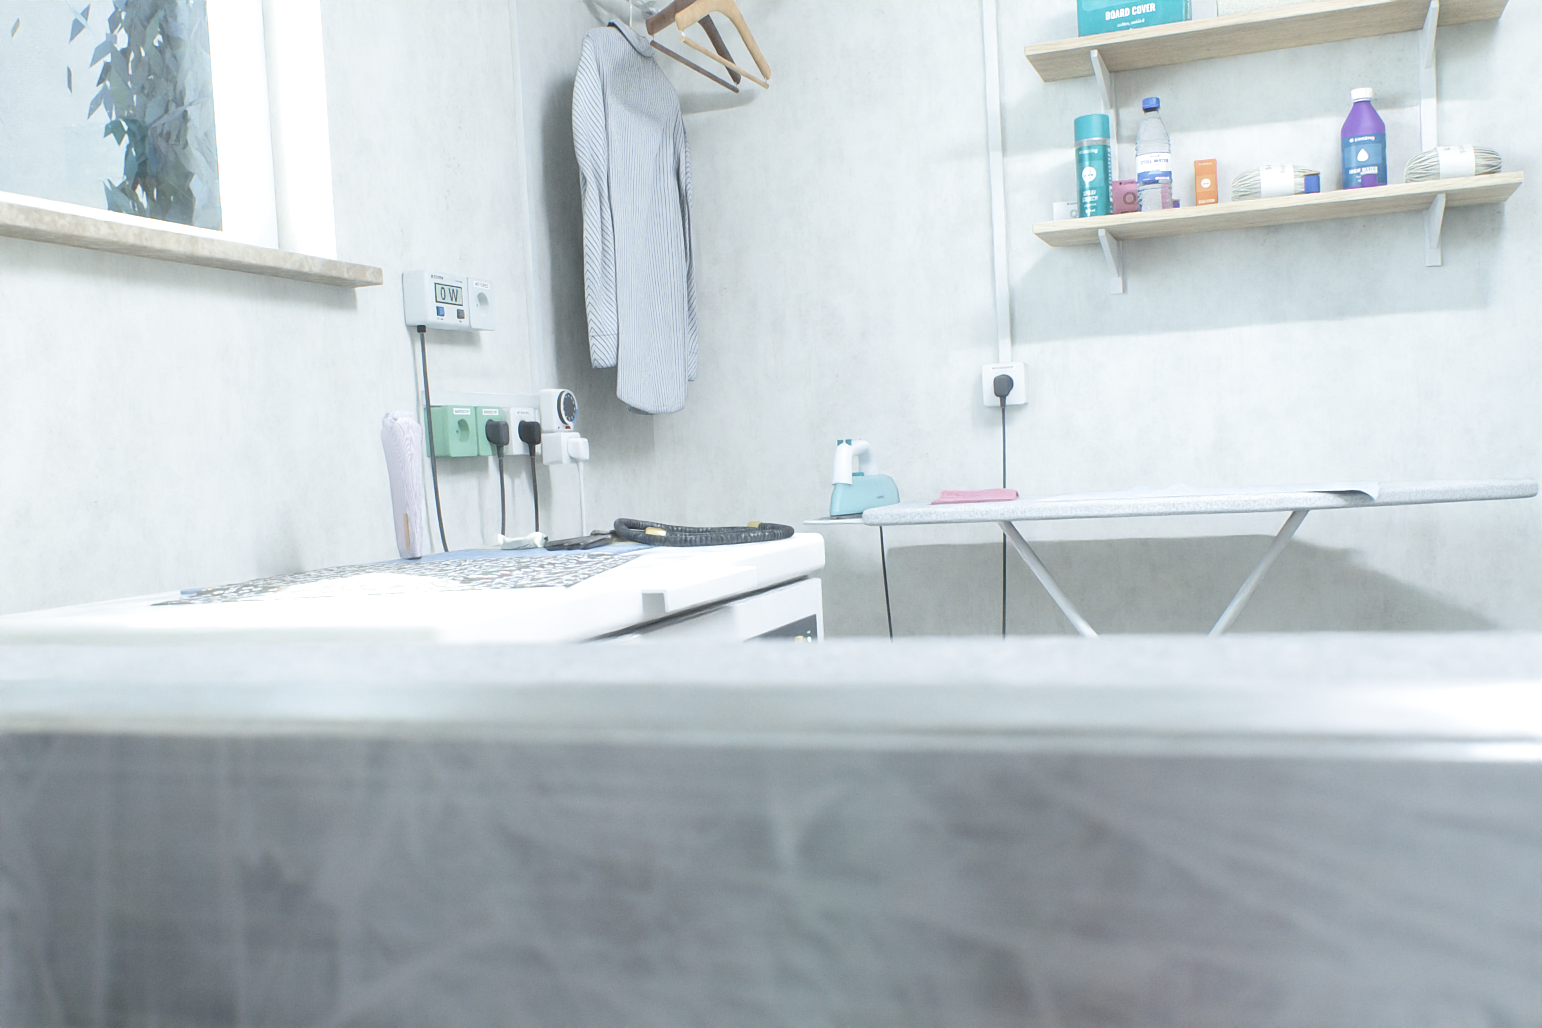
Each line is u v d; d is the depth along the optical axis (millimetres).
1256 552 2783
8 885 312
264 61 2178
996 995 239
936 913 243
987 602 2969
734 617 1750
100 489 1722
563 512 2798
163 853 299
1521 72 2579
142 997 301
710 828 257
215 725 296
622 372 2712
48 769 310
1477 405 2636
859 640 378
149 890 300
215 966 295
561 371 2810
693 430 3170
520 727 272
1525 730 215
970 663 327
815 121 3032
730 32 3084
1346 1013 221
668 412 2934
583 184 2676
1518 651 303
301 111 2167
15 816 312
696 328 3105
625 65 2809
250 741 291
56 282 1671
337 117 2176
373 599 1329
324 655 409
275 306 2029
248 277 1979
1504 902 213
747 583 1700
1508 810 213
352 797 283
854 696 273
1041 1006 237
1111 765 233
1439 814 216
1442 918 216
